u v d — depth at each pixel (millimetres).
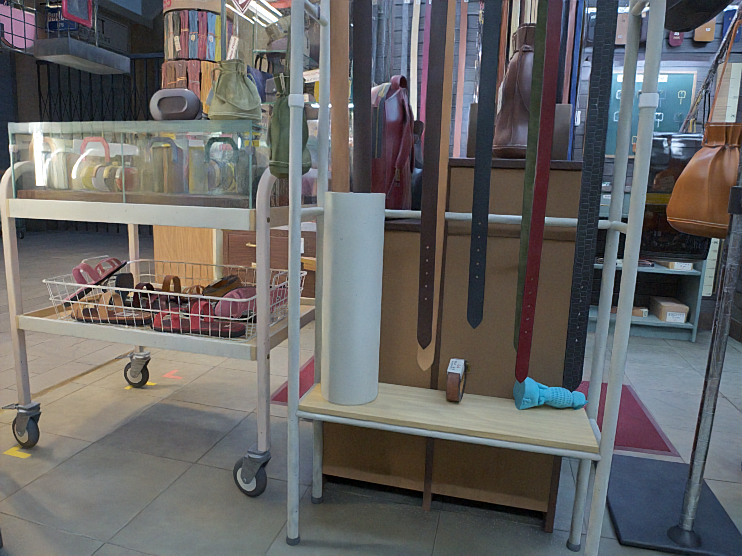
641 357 2369
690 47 2700
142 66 8451
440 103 910
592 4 2788
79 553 1006
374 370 1029
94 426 1536
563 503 1236
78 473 1285
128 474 1294
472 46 2983
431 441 1161
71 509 1142
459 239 1075
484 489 1149
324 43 1032
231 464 1364
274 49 2703
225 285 1383
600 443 880
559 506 1223
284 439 1510
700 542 1062
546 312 1054
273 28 2697
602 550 1070
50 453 1372
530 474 1117
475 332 1098
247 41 3393
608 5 824
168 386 1862
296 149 926
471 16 2957
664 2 745
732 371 2206
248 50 3402
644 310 2777
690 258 1309
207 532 1091
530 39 1004
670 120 2772
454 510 1200
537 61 887
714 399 1011
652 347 2530
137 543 1046
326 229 983
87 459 1352
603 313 980
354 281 969
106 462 1343
